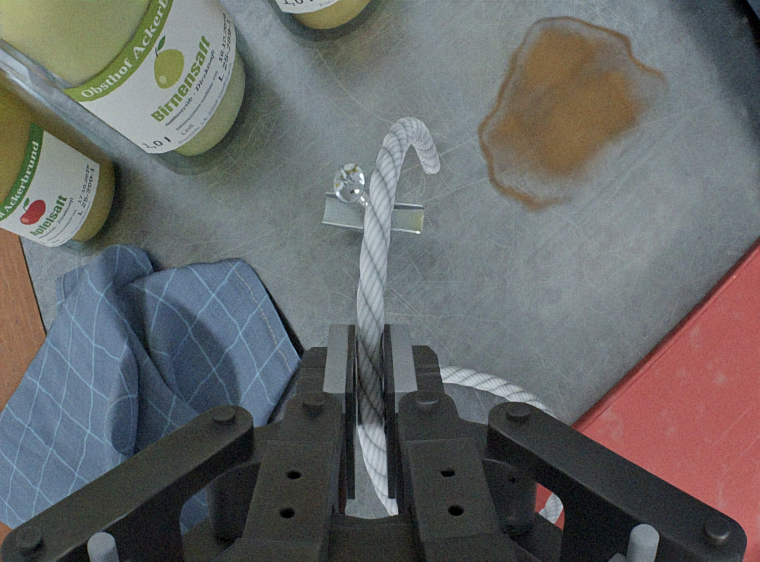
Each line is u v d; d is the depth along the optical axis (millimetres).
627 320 327
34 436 367
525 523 126
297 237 370
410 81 370
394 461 142
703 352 313
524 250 344
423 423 125
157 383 344
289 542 82
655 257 329
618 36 348
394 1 379
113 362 348
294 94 383
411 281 353
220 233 380
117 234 396
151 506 101
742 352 309
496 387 326
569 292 336
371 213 170
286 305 365
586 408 326
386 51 375
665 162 334
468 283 347
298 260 368
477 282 346
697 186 329
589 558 106
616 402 320
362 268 167
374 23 379
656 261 328
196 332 371
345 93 376
